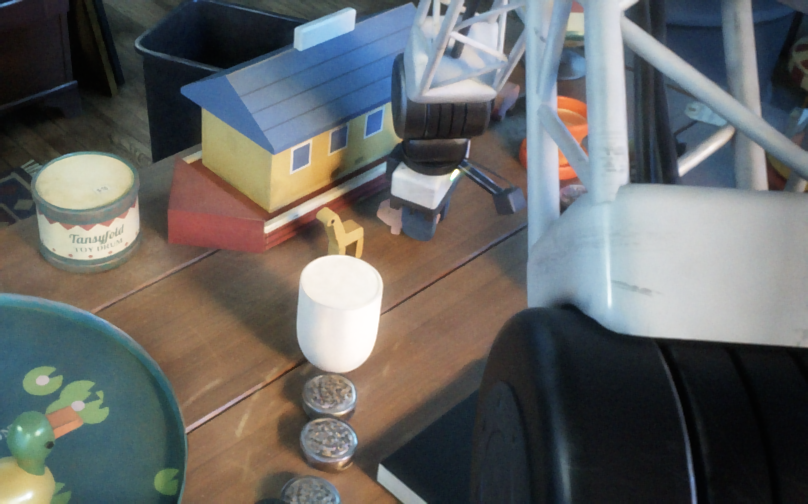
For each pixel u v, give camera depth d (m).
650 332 0.299
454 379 1.001
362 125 1.197
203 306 1.087
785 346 0.306
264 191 1.154
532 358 0.306
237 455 0.925
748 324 0.298
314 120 1.115
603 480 0.270
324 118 1.121
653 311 0.301
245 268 1.138
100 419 0.953
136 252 1.157
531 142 0.414
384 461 0.885
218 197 1.164
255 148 1.135
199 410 0.968
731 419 0.278
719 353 0.298
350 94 1.150
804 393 0.285
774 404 0.282
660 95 0.377
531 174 0.410
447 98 0.937
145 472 0.903
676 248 0.306
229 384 0.995
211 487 0.896
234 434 0.944
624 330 0.303
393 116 1.054
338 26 1.172
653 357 0.297
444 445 0.900
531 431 0.299
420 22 0.939
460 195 1.251
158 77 2.139
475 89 0.927
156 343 1.041
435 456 0.890
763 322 0.298
